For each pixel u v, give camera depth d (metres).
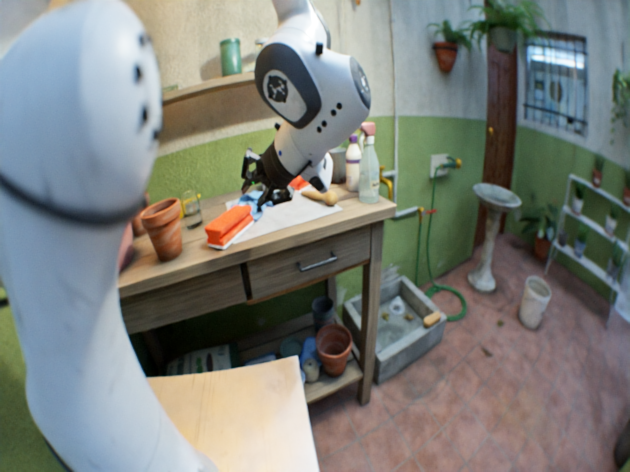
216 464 0.242
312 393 0.964
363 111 0.309
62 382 0.065
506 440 0.728
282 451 0.262
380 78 1.170
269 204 0.828
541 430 0.657
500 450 0.706
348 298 1.539
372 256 0.810
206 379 0.354
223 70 0.800
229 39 0.755
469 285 1.712
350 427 1.021
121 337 0.124
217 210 0.868
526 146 1.888
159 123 0.108
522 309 1.263
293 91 0.290
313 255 0.716
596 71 0.766
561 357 0.899
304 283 0.743
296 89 0.286
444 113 1.407
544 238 1.713
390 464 0.841
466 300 1.585
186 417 0.293
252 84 0.941
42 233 0.051
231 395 0.332
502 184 2.086
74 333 0.074
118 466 0.094
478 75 1.438
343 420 1.056
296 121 0.323
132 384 0.126
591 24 0.623
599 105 0.845
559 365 0.867
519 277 1.643
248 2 0.833
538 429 0.671
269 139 1.066
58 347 0.064
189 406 0.310
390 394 1.132
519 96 1.760
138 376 0.140
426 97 1.315
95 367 0.090
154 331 1.052
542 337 1.090
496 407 0.887
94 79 0.053
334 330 1.084
